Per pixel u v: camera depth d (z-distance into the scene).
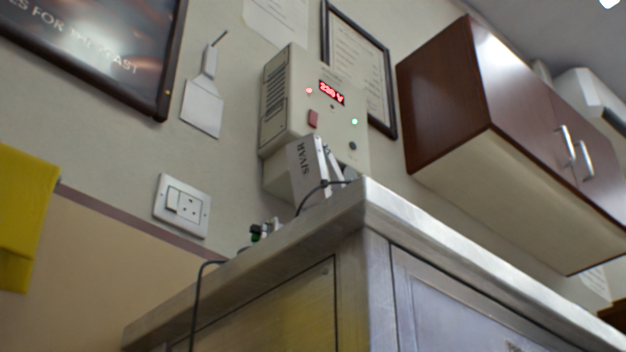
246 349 0.759
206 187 1.217
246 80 1.458
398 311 0.661
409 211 0.702
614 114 2.758
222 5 1.527
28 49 1.073
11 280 0.836
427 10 2.439
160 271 1.057
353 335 0.627
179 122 1.247
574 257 2.084
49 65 1.095
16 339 0.854
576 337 0.887
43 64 1.088
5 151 0.881
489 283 0.779
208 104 1.316
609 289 2.401
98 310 0.951
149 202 1.107
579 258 2.089
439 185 1.803
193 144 1.246
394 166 1.740
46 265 0.928
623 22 2.815
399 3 2.283
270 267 0.755
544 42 2.897
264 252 0.752
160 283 1.047
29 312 0.881
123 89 1.155
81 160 1.051
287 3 1.740
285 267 0.755
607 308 2.197
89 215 1.014
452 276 0.767
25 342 0.860
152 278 1.041
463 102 1.712
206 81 1.343
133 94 1.166
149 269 1.045
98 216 1.024
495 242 1.946
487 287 0.786
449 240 0.733
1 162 0.872
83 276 0.959
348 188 0.682
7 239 0.823
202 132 1.279
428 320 0.690
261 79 1.500
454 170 1.752
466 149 1.685
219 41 1.454
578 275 2.264
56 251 0.948
